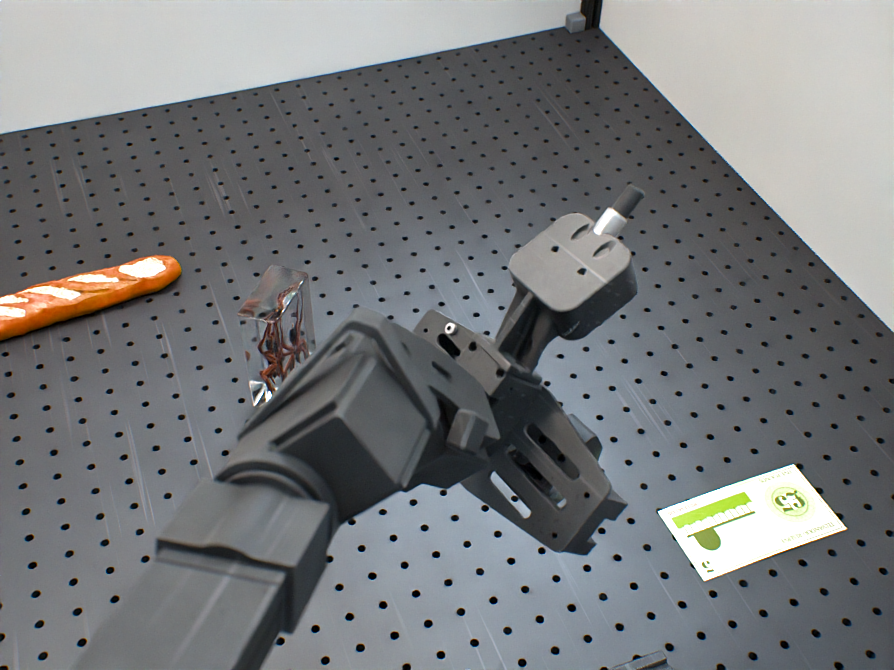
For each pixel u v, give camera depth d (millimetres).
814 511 835
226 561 329
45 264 1030
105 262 1033
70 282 974
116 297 978
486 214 1091
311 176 1133
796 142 1035
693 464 866
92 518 825
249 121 1203
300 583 334
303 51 1243
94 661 288
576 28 1341
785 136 1049
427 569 794
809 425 896
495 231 1071
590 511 491
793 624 767
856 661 749
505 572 793
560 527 498
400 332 454
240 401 914
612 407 908
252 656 306
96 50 1153
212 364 939
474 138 1185
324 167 1145
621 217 500
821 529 823
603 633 760
